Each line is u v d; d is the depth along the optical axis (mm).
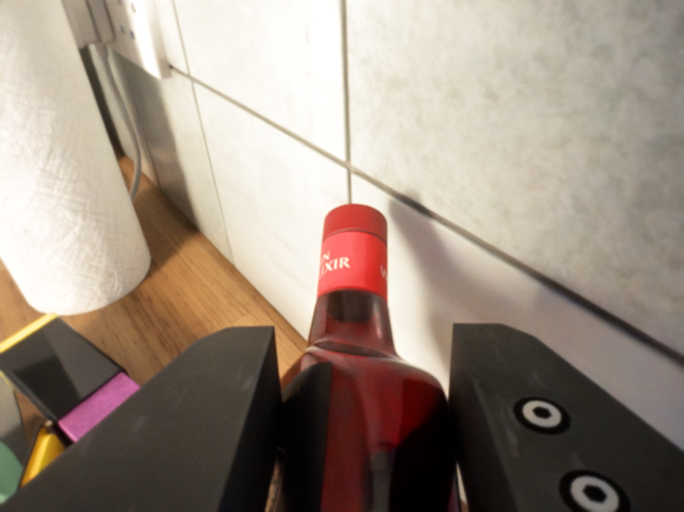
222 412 76
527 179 125
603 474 61
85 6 334
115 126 531
